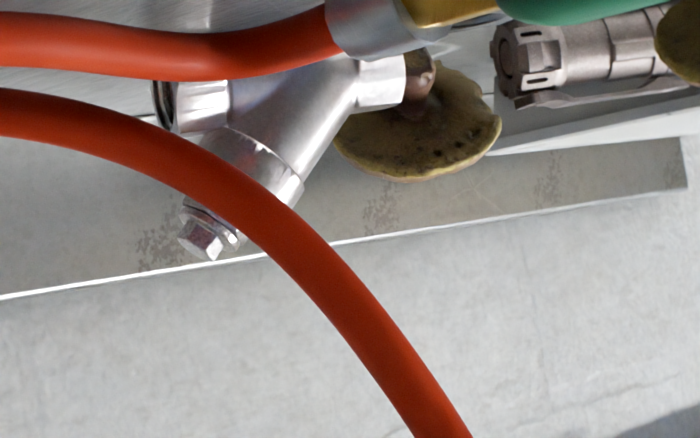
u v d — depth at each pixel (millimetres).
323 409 677
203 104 430
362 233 677
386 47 343
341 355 689
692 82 362
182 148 390
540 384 790
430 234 742
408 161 505
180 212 438
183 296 629
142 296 614
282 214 388
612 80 505
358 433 691
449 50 566
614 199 822
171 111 448
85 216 572
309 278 388
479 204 738
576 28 495
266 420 653
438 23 335
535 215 781
